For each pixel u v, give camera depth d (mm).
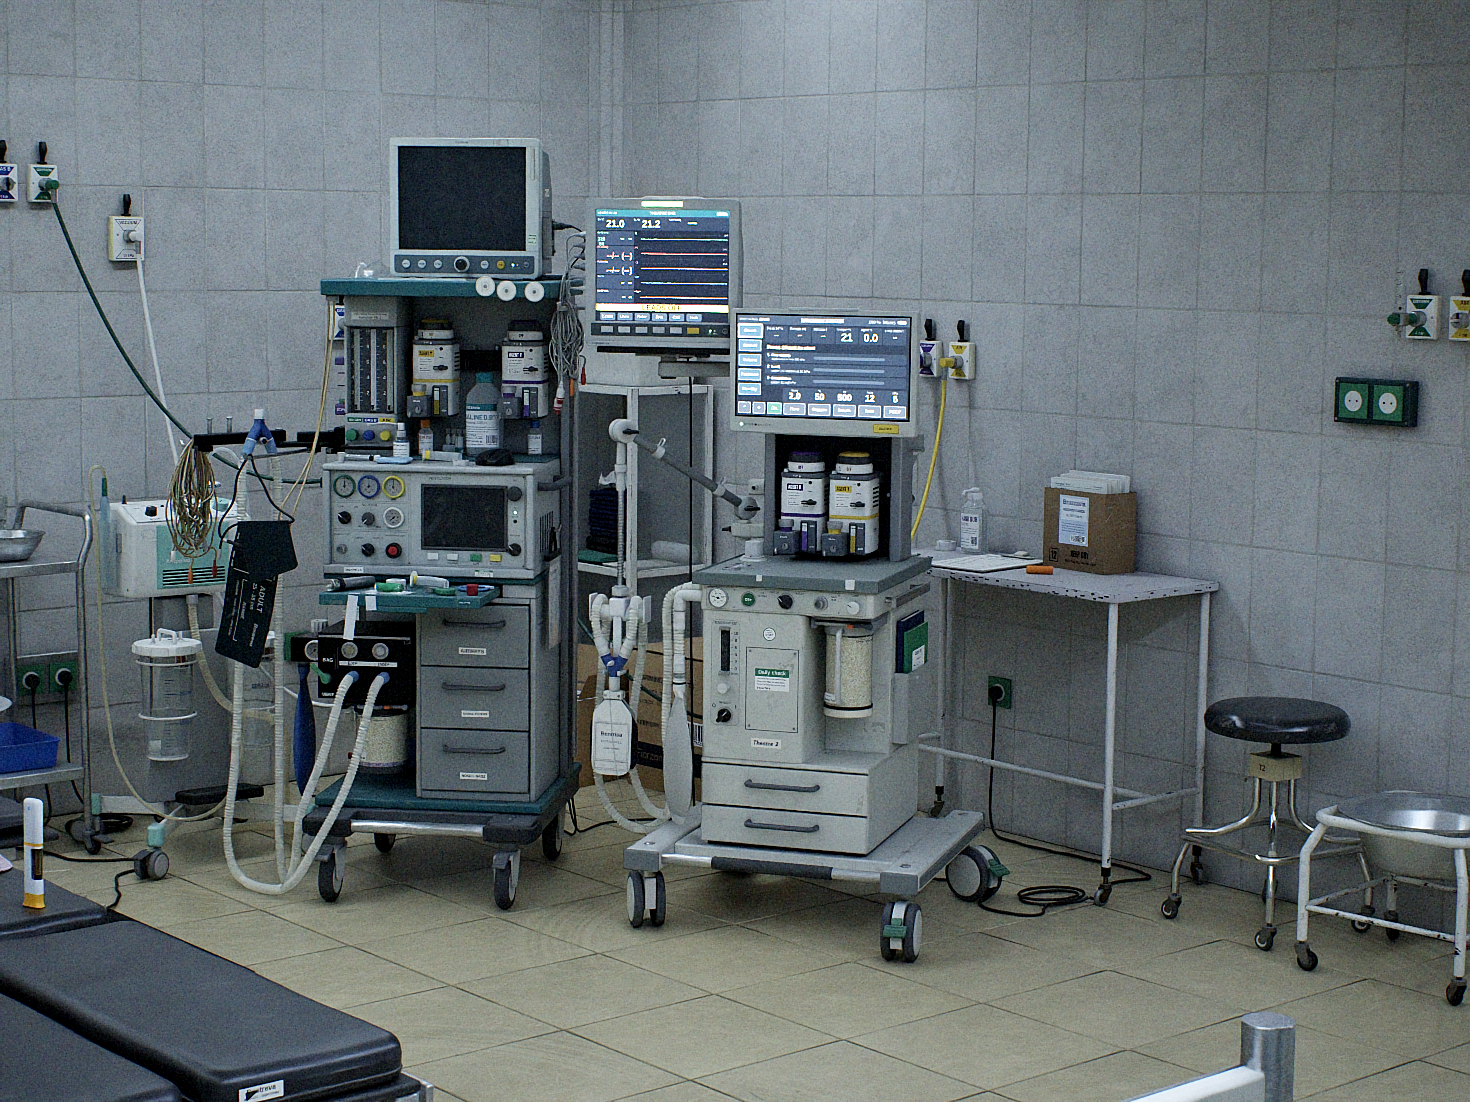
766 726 6199
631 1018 5574
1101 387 6981
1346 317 6364
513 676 6494
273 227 7720
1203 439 6728
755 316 6386
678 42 8229
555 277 6790
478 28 8128
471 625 6450
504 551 6460
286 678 7900
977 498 7231
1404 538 6279
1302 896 5977
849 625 6116
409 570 6489
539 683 6555
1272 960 6079
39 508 7116
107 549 6905
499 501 6449
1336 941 6252
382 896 6576
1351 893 6470
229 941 6145
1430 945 6226
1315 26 6375
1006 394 7249
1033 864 6987
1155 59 6764
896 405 6296
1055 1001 5732
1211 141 6642
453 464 6477
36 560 6888
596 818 7481
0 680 7291
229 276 7640
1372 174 6278
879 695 6301
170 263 7511
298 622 7909
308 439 6702
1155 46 6761
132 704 7569
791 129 7852
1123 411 6928
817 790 6173
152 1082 2533
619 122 8461
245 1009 2776
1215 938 6265
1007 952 6122
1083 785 6829
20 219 7197
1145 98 6798
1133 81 6826
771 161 7931
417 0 7973
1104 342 6962
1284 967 6022
